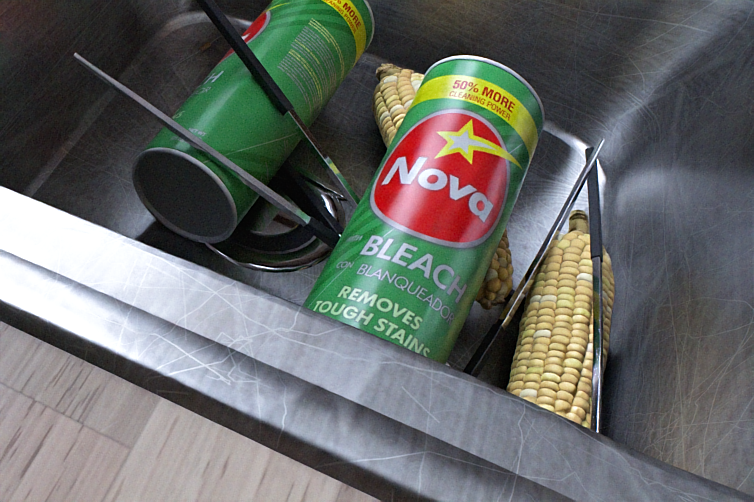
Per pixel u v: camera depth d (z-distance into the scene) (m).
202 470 0.150
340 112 0.475
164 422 0.157
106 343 0.165
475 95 0.315
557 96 0.449
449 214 0.298
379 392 0.157
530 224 0.413
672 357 0.276
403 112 0.417
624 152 0.418
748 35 0.357
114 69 0.491
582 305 0.316
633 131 0.410
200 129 0.367
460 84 0.321
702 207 0.306
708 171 0.317
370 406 0.155
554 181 0.435
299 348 0.164
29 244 0.185
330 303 0.303
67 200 0.434
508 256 0.351
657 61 0.392
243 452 0.152
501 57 0.454
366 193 0.332
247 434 0.154
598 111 0.433
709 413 0.241
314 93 0.398
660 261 0.320
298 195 0.430
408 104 0.415
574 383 0.298
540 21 0.422
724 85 0.349
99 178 0.444
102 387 0.162
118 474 0.150
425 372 0.159
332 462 0.147
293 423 0.151
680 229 0.315
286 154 0.395
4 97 0.385
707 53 0.371
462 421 0.152
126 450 0.153
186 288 0.175
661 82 0.392
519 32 0.435
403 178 0.313
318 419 0.152
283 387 0.157
